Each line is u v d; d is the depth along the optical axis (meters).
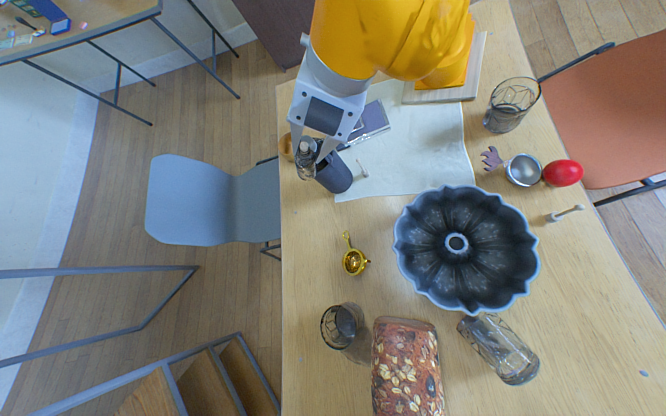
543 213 0.572
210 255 1.726
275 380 1.370
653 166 0.775
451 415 0.534
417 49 0.211
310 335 0.659
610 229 1.114
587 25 1.359
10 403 1.862
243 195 1.223
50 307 2.015
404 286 0.617
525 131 0.628
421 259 0.616
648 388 0.477
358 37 0.212
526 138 0.623
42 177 2.160
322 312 0.664
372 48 0.217
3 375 1.880
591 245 0.537
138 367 1.657
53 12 1.507
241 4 1.499
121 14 1.413
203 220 1.053
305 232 0.743
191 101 2.219
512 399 0.514
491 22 0.732
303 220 0.756
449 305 0.504
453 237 0.537
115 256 1.983
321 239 0.721
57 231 2.149
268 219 1.138
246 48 2.175
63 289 2.033
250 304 1.533
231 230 1.144
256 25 1.605
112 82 2.508
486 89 0.685
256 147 1.862
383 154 0.728
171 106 2.278
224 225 1.125
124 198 2.135
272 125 1.870
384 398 0.471
